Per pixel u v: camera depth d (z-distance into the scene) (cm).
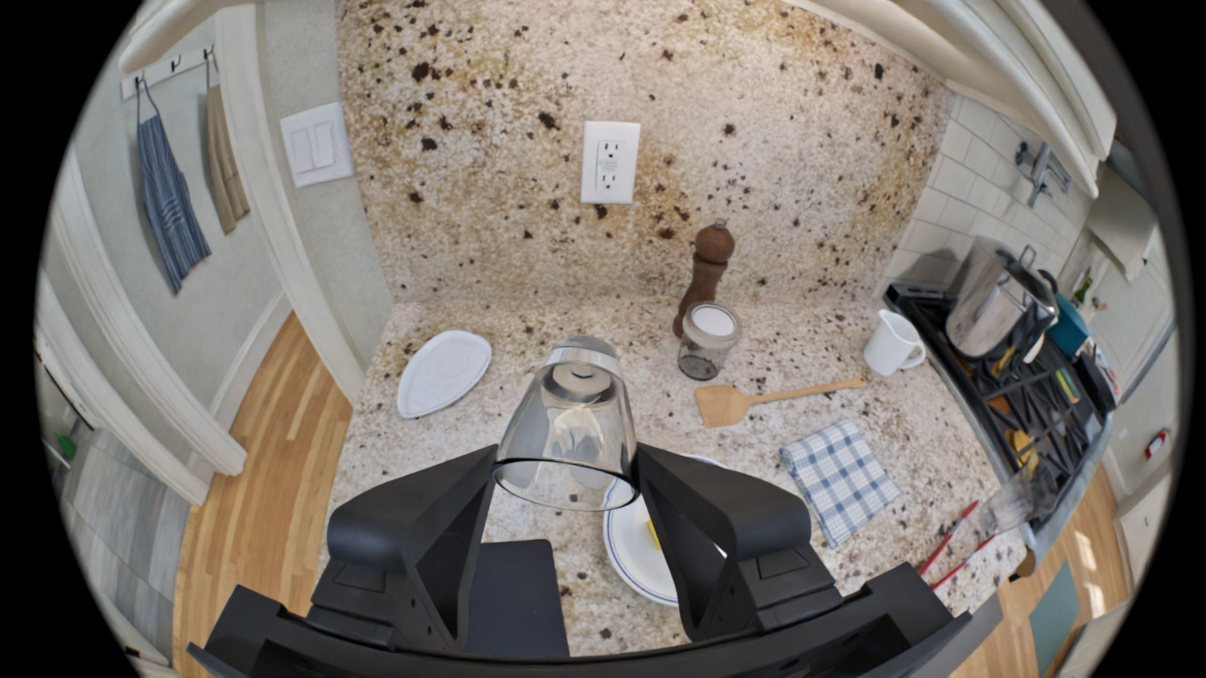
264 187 36.0
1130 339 53.6
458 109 36.6
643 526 34.2
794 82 37.7
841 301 66.8
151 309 65.9
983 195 51.2
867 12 24.7
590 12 30.6
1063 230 58.4
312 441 124.1
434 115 36.4
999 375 47.1
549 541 32.6
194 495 80.5
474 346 49.7
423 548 6.5
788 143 44.3
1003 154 43.1
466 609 8.4
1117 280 61.7
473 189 44.5
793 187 49.5
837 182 49.0
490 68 33.8
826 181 48.9
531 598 28.3
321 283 50.3
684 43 34.2
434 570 8.5
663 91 38.5
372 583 5.2
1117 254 39.9
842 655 5.7
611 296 60.5
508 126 39.4
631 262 56.5
